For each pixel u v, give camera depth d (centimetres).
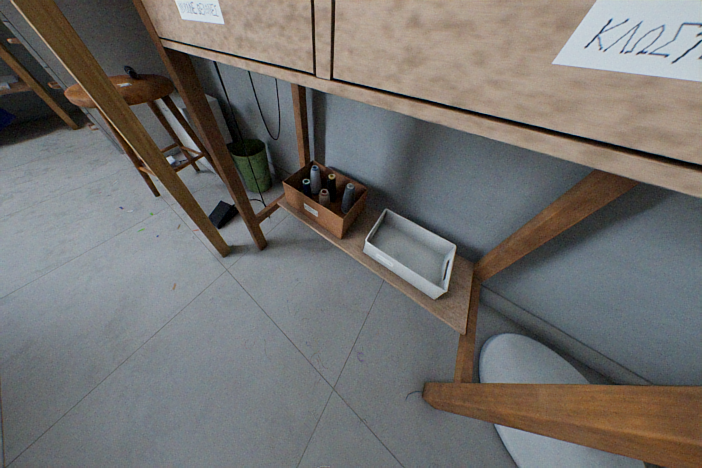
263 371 51.5
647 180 8.2
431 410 47.5
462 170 47.2
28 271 67.9
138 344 54.5
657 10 6.2
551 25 7.6
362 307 63.7
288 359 53.4
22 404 45.7
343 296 65.9
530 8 7.6
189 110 38.2
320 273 71.4
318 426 45.0
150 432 43.4
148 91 61.3
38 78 146.0
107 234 79.9
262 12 15.4
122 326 57.4
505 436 43.6
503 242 47.0
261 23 16.1
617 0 6.5
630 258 37.0
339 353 54.8
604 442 18.0
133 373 50.2
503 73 9.1
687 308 35.9
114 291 64.3
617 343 47.1
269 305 63.0
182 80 33.7
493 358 53.2
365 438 44.0
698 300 34.5
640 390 16.1
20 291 63.2
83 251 74.1
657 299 37.9
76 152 121.9
